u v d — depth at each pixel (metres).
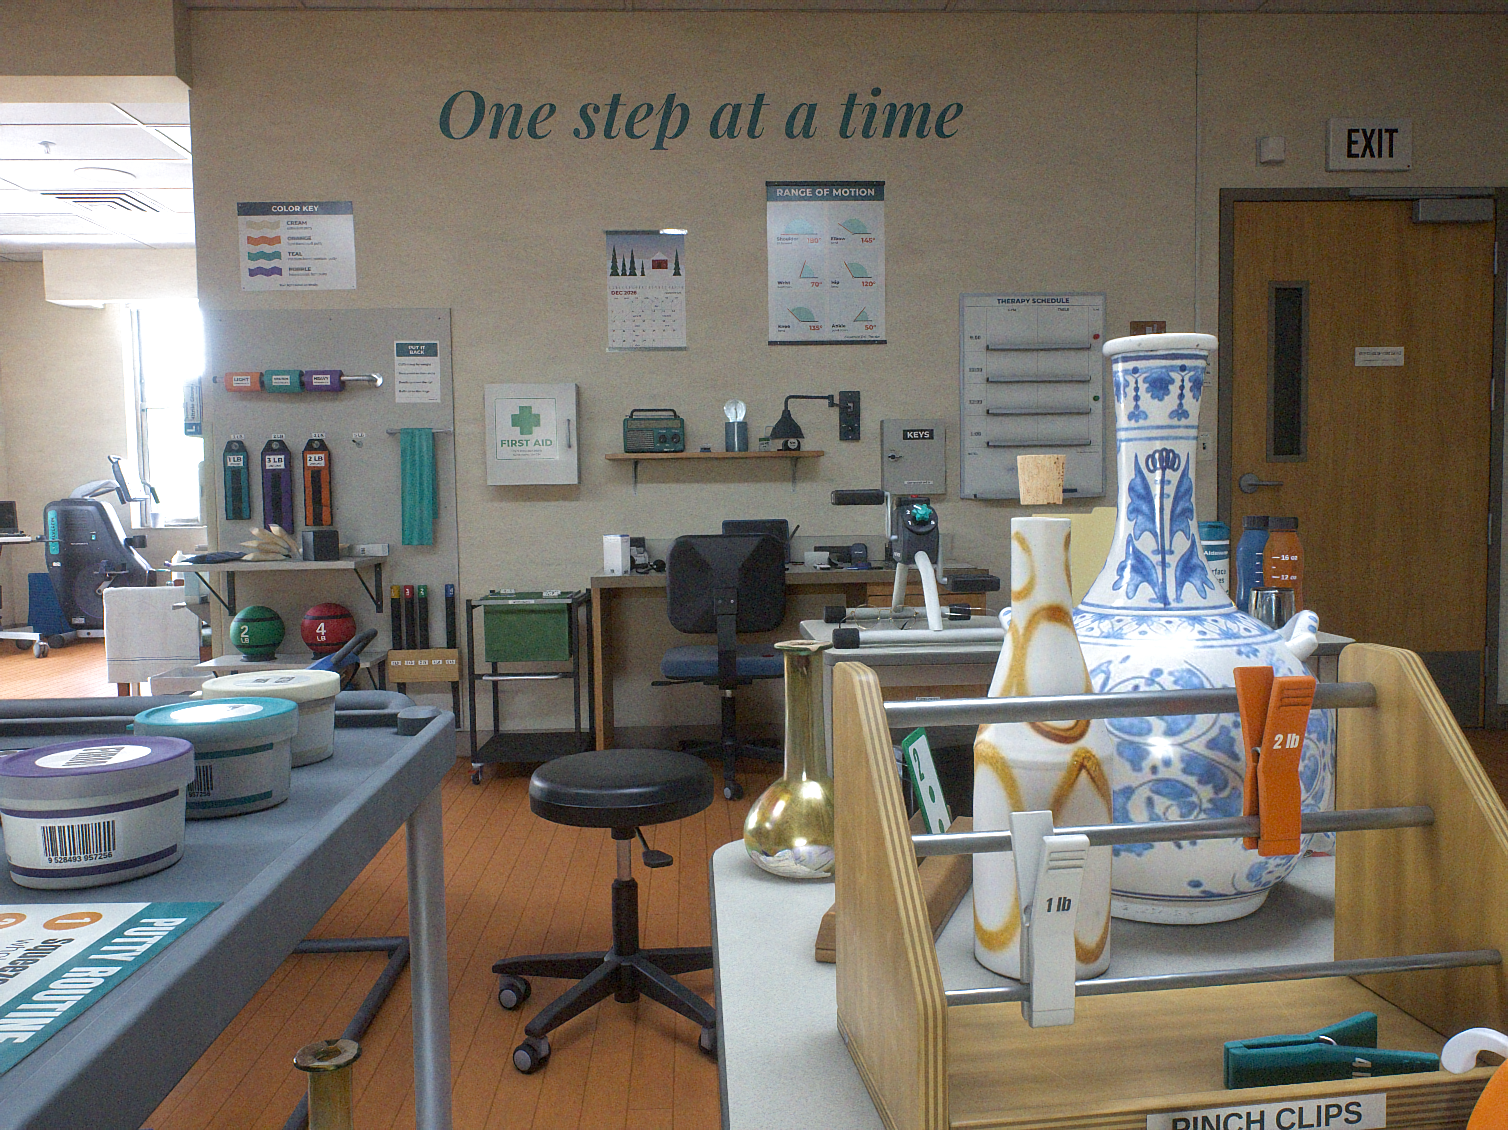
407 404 4.582
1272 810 0.537
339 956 2.665
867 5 4.539
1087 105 4.657
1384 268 4.749
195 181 4.509
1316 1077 0.504
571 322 4.611
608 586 4.074
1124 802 0.692
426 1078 0.813
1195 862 0.693
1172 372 0.741
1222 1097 0.465
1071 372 4.704
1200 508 4.781
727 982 0.655
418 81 4.526
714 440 4.667
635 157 4.584
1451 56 4.716
